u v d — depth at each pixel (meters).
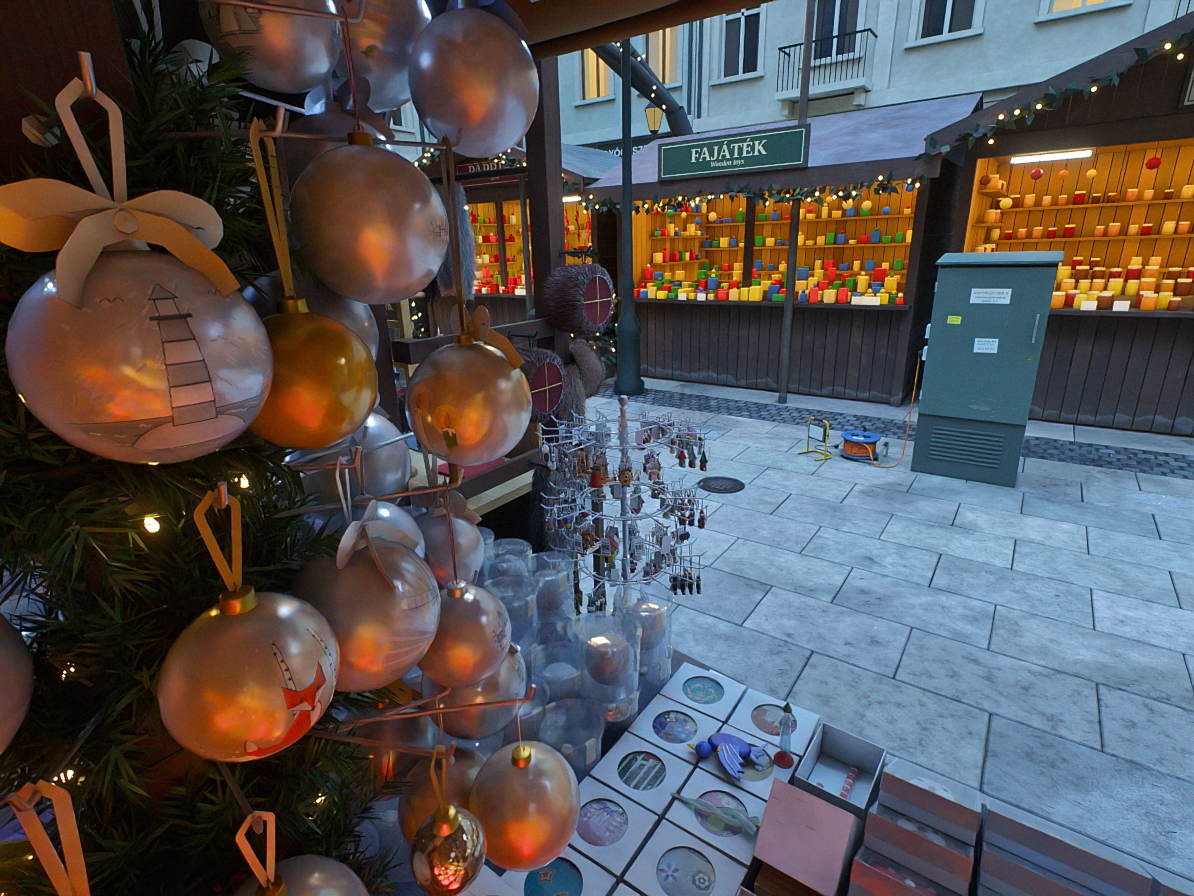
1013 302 3.719
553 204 1.670
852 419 5.578
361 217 0.363
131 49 0.346
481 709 0.543
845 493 3.978
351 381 0.337
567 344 1.814
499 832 0.455
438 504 0.620
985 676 2.314
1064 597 2.796
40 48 0.293
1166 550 3.178
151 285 0.233
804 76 5.306
